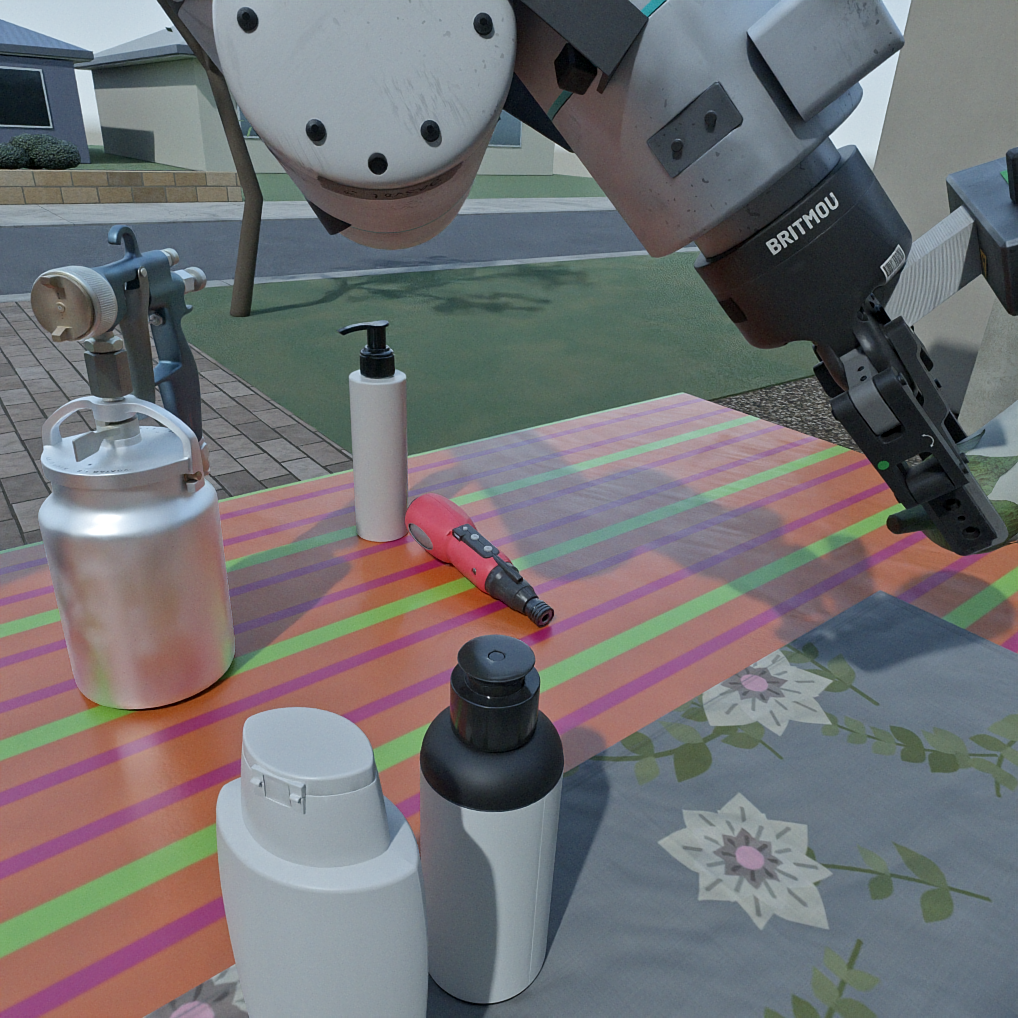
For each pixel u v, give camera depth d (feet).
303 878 0.674
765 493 2.645
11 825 1.288
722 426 3.249
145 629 1.464
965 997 1.092
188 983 1.066
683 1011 1.058
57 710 1.540
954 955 1.148
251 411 11.068
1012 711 1.659
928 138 11.742
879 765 1.496
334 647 1.764
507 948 1.004
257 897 0.695
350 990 0.718
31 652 1.701
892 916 1.203
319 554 2.141
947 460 0.958
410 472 2.677
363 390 2.026
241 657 1.716
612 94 0.908
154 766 1.418
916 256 1.016
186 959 1.096
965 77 11.174
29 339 14.007
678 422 3.271
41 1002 1.035
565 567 2.135
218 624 1.590
